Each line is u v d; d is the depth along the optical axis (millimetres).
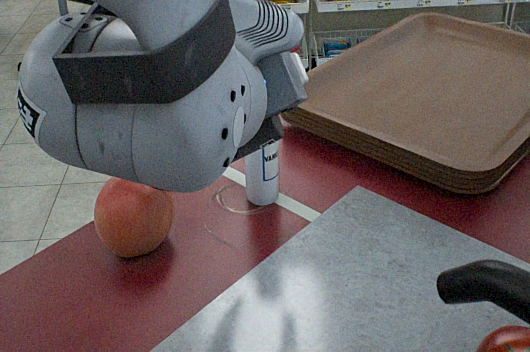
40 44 269
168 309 565
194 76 246
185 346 527
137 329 546
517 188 703
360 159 763
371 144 727
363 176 732
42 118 269
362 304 561
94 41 269
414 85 868
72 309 569
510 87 853
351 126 739
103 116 262
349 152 777
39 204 2233
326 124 764
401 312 552
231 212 683
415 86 865
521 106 807
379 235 640
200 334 538
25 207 2221
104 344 534
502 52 952
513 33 963
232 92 274
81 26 272
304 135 815
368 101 832
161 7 228
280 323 545
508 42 964
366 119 792
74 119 266
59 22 276
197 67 246
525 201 682
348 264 605
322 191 710
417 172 697
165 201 613
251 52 433
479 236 636
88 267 616
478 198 690
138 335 541
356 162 758
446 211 672
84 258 627
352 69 909
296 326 542
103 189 602
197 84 248
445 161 670
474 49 964
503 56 939
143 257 625
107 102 254
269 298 571
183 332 540
